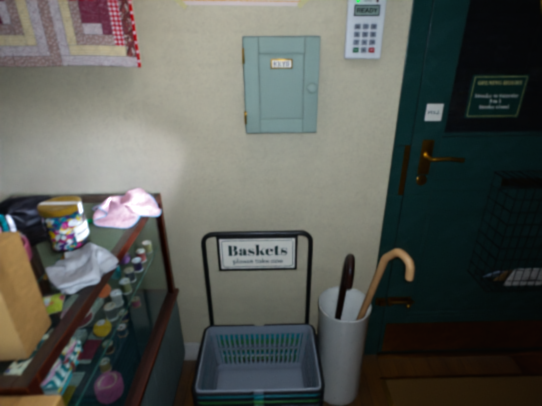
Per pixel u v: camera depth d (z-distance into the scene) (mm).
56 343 653
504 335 1705
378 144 1292
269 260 1334
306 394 1177
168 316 1351
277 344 1464
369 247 1478
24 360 783
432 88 1211
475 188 1373
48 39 1061
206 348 1348
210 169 1320
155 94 1202
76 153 1284
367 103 1229
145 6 1090
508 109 1266
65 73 1168
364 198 1382
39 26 1044
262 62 1083
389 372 1643
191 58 1157
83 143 1269
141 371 1123
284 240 1298
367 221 1426
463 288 1595
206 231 1431
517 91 1240
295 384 1411
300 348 1458
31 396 568
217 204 1381
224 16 1107
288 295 1576
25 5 1018
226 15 1106
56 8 1031
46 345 648
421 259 1512
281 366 1480
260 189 1358
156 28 1117
